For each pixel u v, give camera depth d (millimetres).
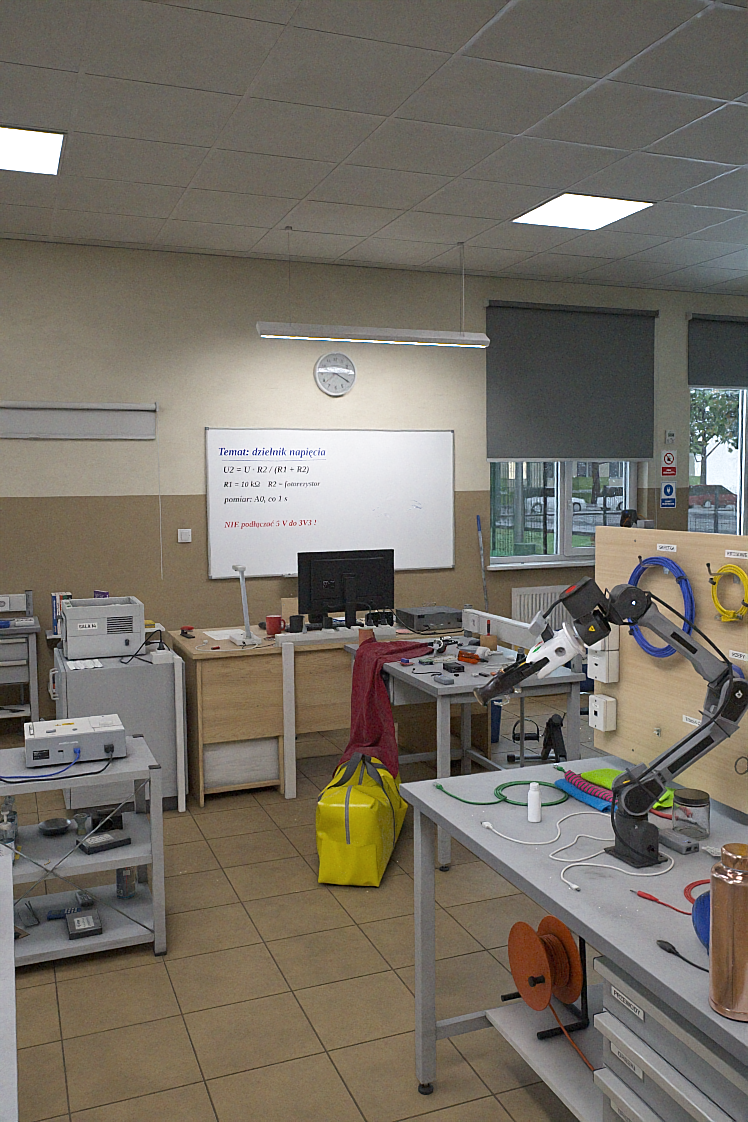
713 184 4796
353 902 3481
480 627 4623
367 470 6642
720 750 2089
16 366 5784
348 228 5547
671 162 4456
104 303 5944
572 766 2503
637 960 1493
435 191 4857
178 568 6225
